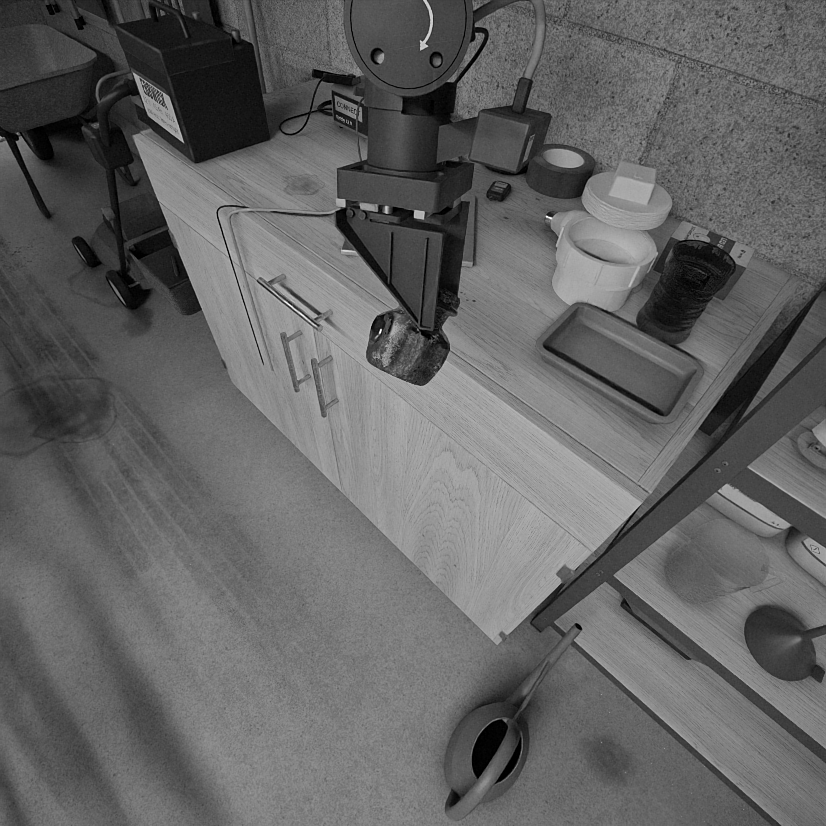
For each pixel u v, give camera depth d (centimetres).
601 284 62.1
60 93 201.6
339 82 90.4
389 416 82.9
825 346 39.8
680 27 67.6
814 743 70.2
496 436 62.0
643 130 79.5
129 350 179.3
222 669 116.2
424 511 97.6
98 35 216.1
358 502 131.2
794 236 72.6
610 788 104.6
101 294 198.1
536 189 86.9
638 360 61.2
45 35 231.4
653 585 83.7
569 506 59.1
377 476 106.4
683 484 60.4
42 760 102.6
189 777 102.6
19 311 190.1
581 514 58.2
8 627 119.0
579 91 83.3
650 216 55.0
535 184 86.6
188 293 167.0
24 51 230.5
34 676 112.6
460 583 107.7
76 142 282.3
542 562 72.9
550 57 83.4
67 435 155.2
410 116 28.8
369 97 29.2
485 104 98.1
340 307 72.8
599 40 76.3
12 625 119.3
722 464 54.2
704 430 104.7
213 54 78.5
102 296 197.4
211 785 102.0
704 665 110.2
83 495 142.5
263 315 100.0
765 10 60.0
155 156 92.8
